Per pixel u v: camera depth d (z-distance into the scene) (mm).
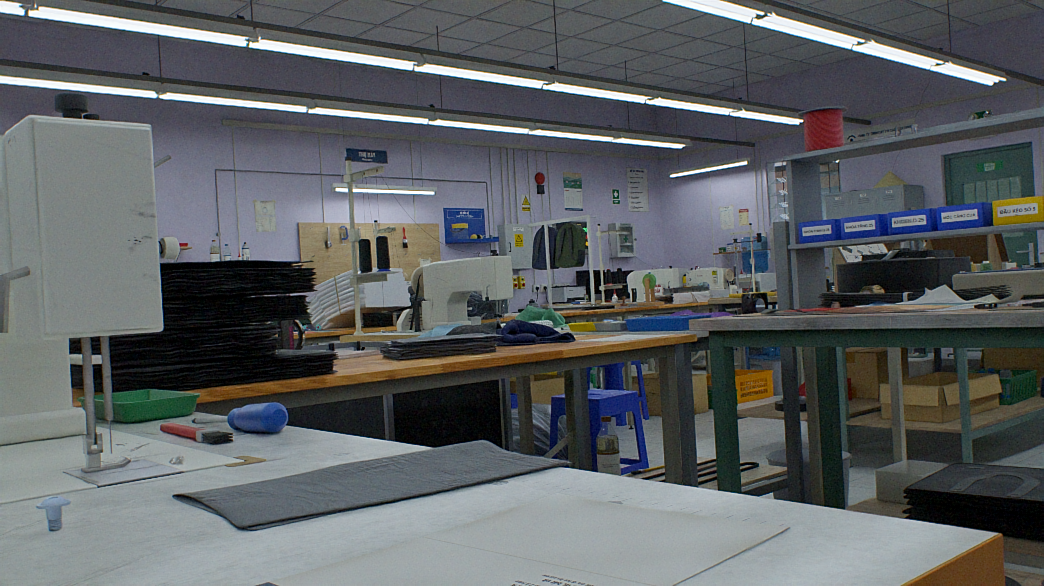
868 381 4892
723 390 2101
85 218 676
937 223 2089
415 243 9807
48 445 884
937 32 9467
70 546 488
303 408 2963
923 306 1927
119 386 1416
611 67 10140
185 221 8218
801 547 408
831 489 2405
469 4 7677
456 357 1875
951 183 9673
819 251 2440
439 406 2685
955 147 9526
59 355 940
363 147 9466
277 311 1602
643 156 12299
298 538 477
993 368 4724
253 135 8675
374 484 594
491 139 10602
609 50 9415
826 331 1898
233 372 1498
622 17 8298
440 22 8128
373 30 8248
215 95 6767
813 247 2331
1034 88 8929
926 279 2562
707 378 6755
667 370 2205
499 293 3399
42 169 658
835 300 2334
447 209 10143
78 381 1594
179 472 695
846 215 9993
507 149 10705
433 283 3678
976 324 1637
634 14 8219
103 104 7791
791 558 393
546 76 6947
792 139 10966
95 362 978
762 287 9352
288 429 910
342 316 4824
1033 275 2185
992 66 7741
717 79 11046
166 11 5072
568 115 11439
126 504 590
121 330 697
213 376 1474
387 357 2014
